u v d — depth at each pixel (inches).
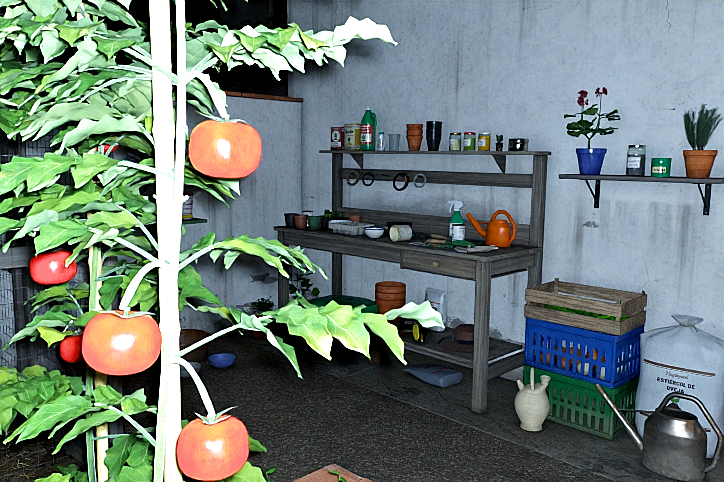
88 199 29.39
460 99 160.16
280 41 22.60
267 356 172.31
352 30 23.80
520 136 149.23
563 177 133.50
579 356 127.24
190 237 179.83
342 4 186.70
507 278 154.90
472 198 160.17
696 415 116.13
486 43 153.48
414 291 176.33
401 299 164.31
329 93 193.65
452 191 164.33
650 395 121.30
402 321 169.87
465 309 164.52
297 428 127.56
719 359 114.65
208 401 24.07
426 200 170.64
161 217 26.48
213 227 184.73
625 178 124.51
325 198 199.11
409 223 169.06
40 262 39.47
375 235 157.28
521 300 152.68
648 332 123.48
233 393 145.72
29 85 28.85
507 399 144.03
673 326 121.37
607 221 136.33
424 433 125.93
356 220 177.27
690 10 121.84
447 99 162.97
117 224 27.55
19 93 37.90
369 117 176.49
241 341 185.96
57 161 24.50
